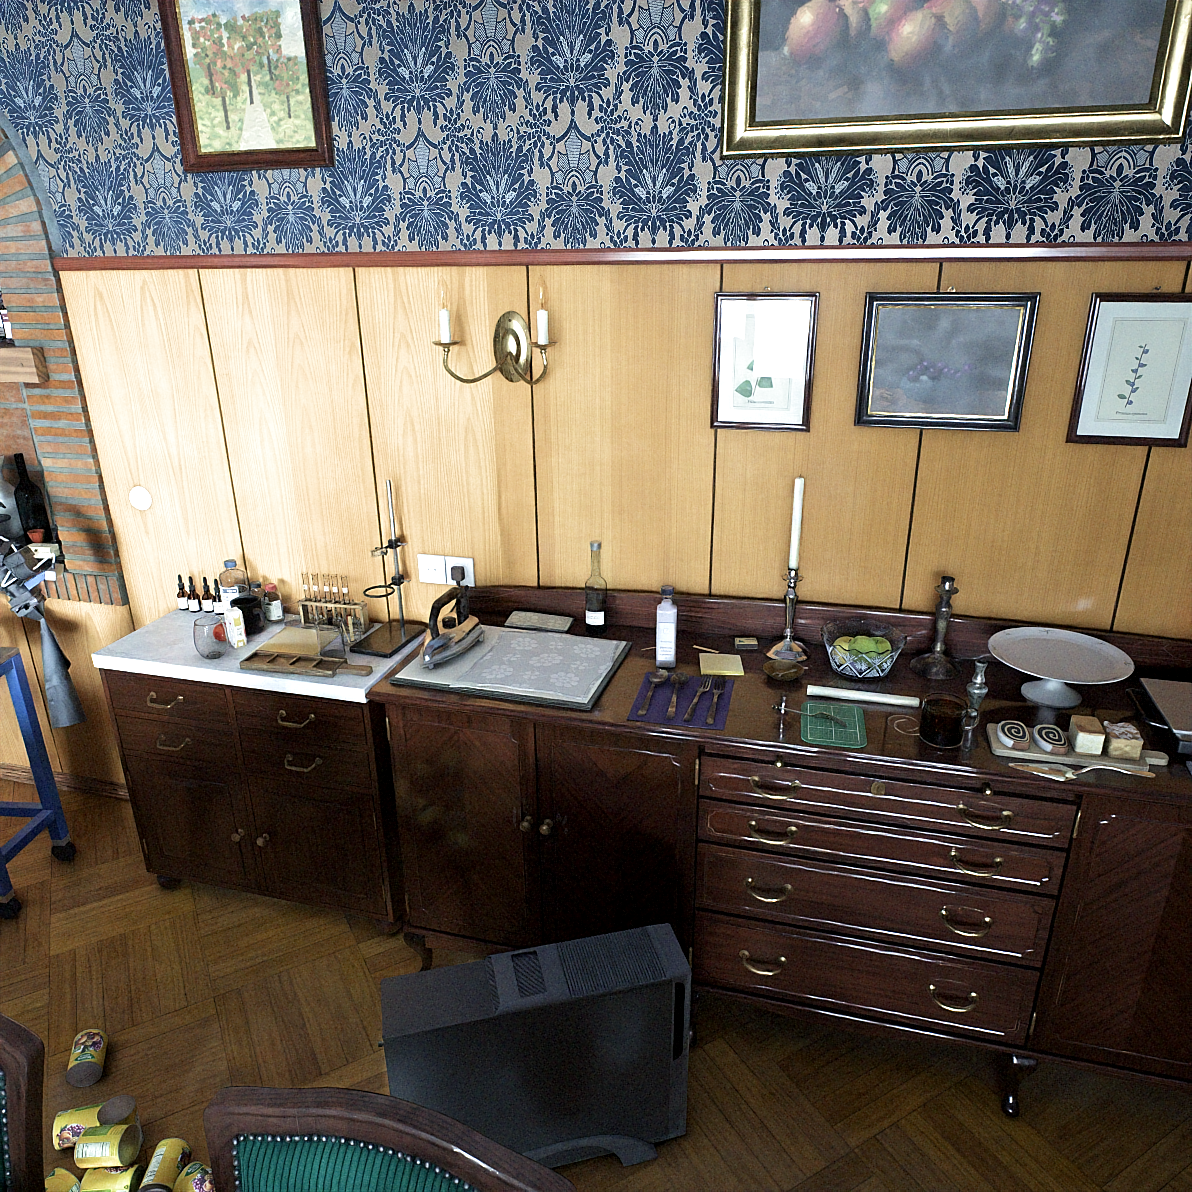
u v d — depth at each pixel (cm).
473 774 207.8
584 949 184.0
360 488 251.8
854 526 217.5
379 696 204.6
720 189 200.9
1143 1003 181.3
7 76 238.9
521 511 240.6
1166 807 165.8
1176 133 172.5
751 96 191.7
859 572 221.2
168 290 246.4
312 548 263.5
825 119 189.7
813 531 220.7
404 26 207.0
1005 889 181.7
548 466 233.9
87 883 279.5
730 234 203.7
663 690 203.2
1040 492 203.2
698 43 191.9
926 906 187.1
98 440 271.1
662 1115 191.0
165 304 248.2
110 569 285.1
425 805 215.1
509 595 245.5
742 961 202.5
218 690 238.9
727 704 196.6
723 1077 211.1
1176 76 170.6
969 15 176.9
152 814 263.4
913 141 185.6
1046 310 190.1
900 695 199.9
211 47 220.7
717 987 210.9
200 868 266.1
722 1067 213.7
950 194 189.0
